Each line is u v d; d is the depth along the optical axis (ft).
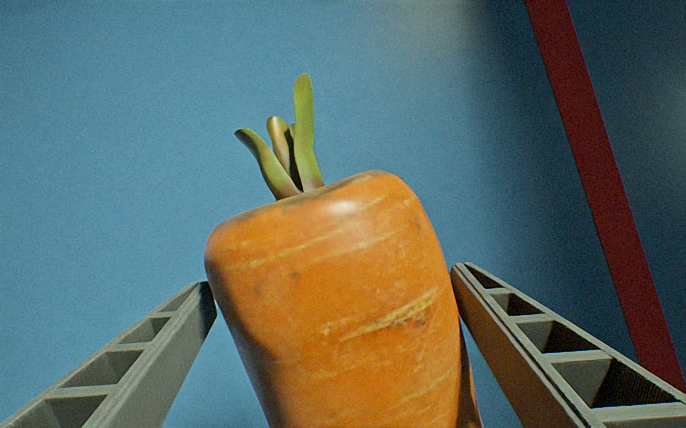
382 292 0.226
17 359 0.820
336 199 0.233
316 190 0.248
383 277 0.226
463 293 0.285
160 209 0.781
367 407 0.231
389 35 0.732
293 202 0.235
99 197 0.786
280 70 0.748
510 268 0.748
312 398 0.235
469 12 0.721
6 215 0.800
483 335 0.249
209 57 0.755
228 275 0.238
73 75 0.773
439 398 0.245
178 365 0.242
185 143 0.769
